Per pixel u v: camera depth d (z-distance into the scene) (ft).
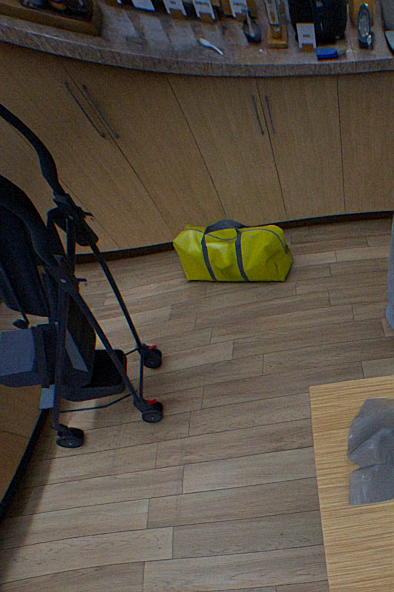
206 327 6.026
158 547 4.272
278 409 5.212
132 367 5.662
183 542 4.314
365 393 2.465
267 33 5.087
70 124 5.033
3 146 5.262
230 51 4.735
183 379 5.502
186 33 4.913
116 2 5.046
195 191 5.957
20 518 4.436
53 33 4.468
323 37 4.903
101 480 4.695
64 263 2.736
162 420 5.154
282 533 4.398
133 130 5.086
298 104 5.028
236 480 4.715
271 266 6.114
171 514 4.482
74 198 5.807
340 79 4.856
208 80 4.712
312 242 7.151
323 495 2.142
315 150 5.662
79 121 5.005
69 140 5.172
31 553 4.217
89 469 4.776
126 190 5.760
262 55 4.719
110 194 5.790
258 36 4.876
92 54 4.492
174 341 5.902
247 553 4.274
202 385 5.436
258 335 5.888
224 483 4.694
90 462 4.829
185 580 4.091
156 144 5.242
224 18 5.256
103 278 6.876
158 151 5.321
